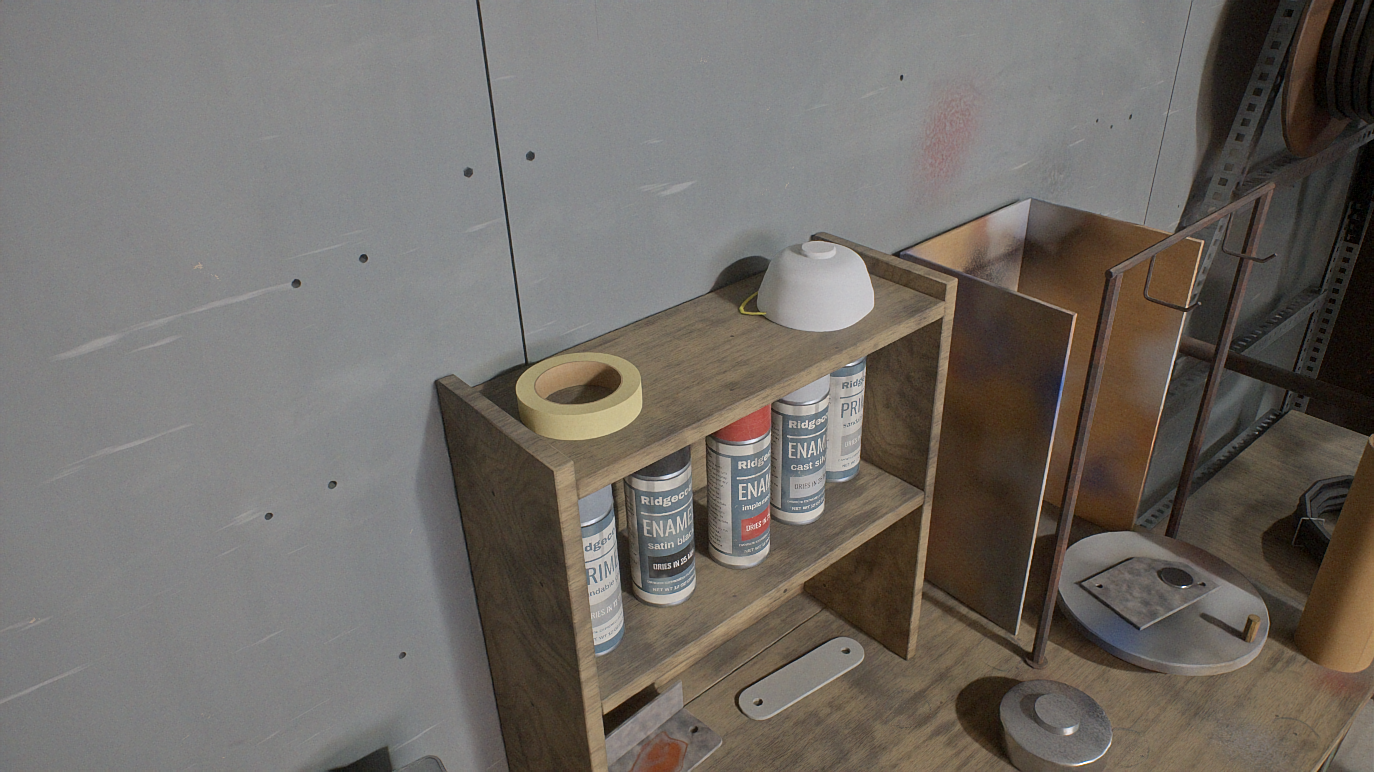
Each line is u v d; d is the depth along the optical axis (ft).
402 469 2.843
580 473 2.479
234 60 2.155
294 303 2.448
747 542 3.266
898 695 3.957
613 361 2.820
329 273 2.478
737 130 3.215
